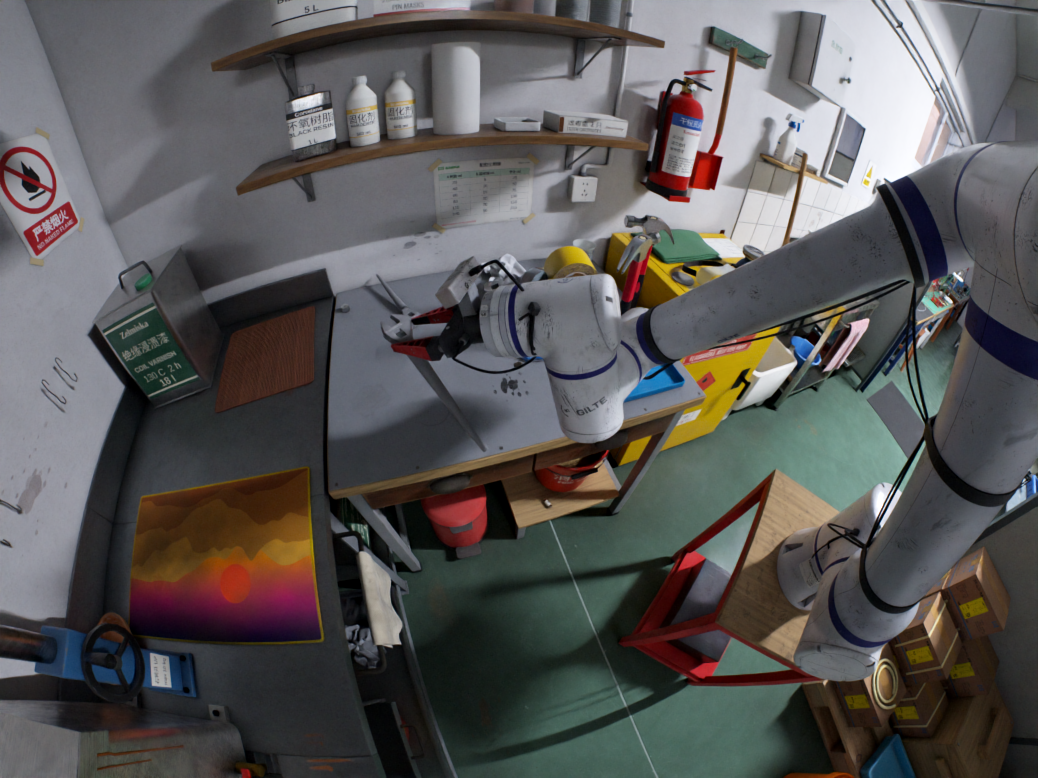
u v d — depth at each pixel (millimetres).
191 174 588
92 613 284
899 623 216
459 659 1039
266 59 437
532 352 454
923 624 538
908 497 213
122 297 500
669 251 1118
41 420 293
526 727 875
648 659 1042
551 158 962
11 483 188
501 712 912
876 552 259
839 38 549
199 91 440
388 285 1082
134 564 418
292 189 771
